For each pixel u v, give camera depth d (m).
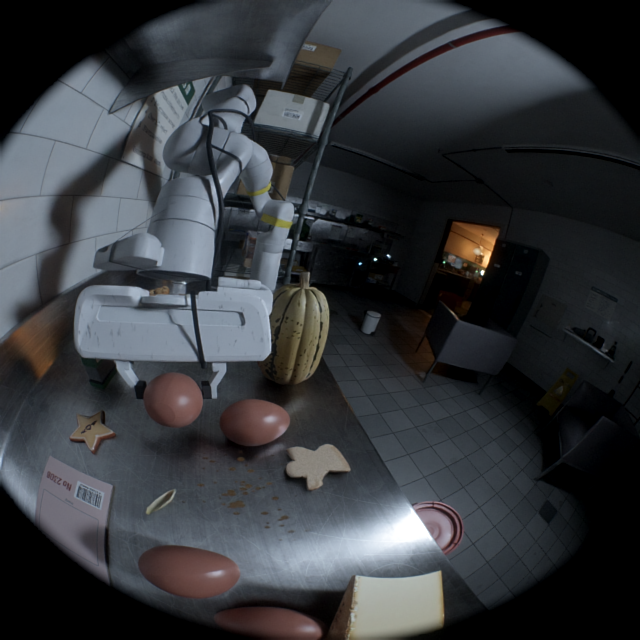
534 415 1.533
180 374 0.189
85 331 0.128
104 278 0.357
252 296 0.214
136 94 0.132
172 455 0.168
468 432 1.327
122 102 0.129
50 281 0.189
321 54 0.438
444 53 0.322
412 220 4.441
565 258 1.727
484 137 1.088
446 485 0.876
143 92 0.137
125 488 0.103
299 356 0.286
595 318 1.348
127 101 0.134
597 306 1.321
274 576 0.069
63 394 0.154
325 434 0.258
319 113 0.656
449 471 0.979
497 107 0.625
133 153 0.302
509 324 2.210
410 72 0.614
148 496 0.109
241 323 0.211
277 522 0.131
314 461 0.201
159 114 0.294
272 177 0.814
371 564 0.090
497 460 1.031
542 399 1.678
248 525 0.120
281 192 0.858
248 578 0.060
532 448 1.094
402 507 0.161
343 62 0.637
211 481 0.157
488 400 1.758
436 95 0.789
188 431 0.207
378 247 4.275
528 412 1.585
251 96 0.257
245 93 0.234
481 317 2.605
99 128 0.142
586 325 1.465
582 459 0.523
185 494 0.131
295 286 0.290
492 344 1.616
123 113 0.172
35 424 0.084
